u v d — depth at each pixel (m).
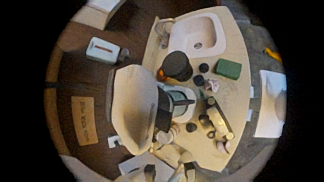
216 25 0.209
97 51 0.159
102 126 0.248
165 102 0.137
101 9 0.073
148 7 0.299
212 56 0.247
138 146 0.082
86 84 0.183
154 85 0.093
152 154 0.414
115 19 0.190
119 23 0.216
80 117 0.165
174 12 0.571
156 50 0.448
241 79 0.178
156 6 0.347
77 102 0.156
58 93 0.084
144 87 0.079
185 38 0.447
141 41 0.356
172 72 0.234
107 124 0.269
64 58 0.082
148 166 0.052
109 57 0.202
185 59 0.206
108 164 0.240
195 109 0.290
